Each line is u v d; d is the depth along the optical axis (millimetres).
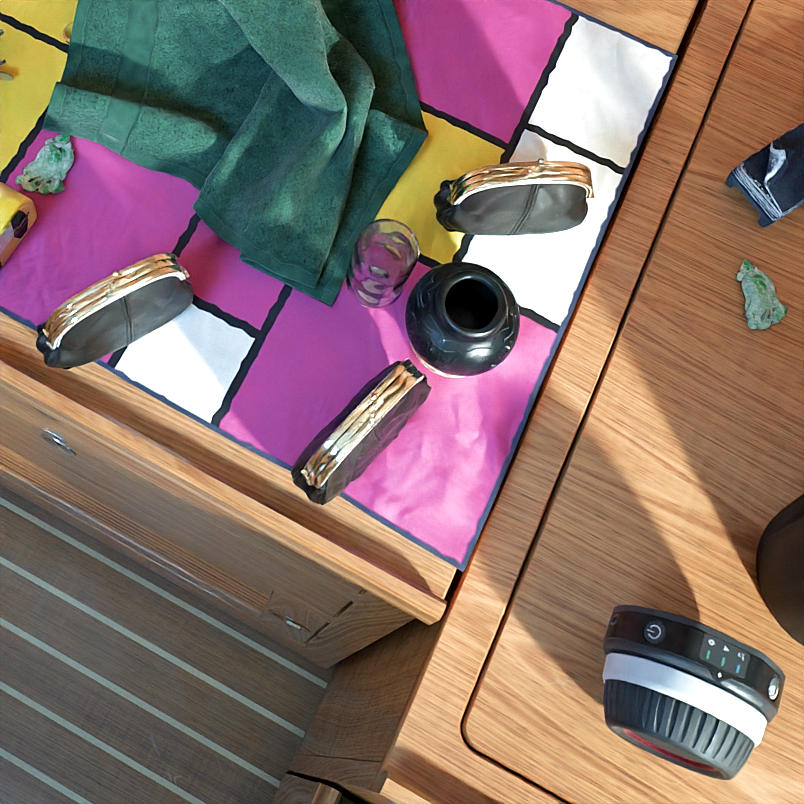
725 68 1002
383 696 921
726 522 842
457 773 767
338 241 888
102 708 1438
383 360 856
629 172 980
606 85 960
